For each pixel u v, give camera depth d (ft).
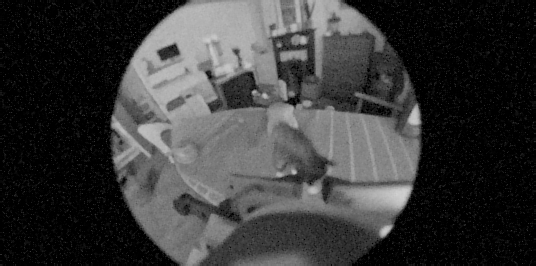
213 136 1.281
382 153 0.671
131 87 7.888
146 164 6.064
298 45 6.674
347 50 4.637
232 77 3.102
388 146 0.693
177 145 0.909
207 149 1.128
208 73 8.732
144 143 6.569
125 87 7.480
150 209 3.614
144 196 3.738
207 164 0.971
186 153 0.913
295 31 6.001
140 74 5.767
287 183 0.178
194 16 6.283
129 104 8.279
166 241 2.655
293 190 0.164
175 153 0.893
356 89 5.444
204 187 0.796
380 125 0.860
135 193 3.405
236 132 1.241
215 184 0.800
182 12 5.631
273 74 10.490
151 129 3.711
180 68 7.494
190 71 7.519
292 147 0.300
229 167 0.897
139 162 6.447
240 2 7.628
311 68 7.217
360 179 0.600
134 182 3.495
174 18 5.533
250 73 9.726
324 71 6.267
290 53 7.860
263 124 1.244
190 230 2.936
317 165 0.239
